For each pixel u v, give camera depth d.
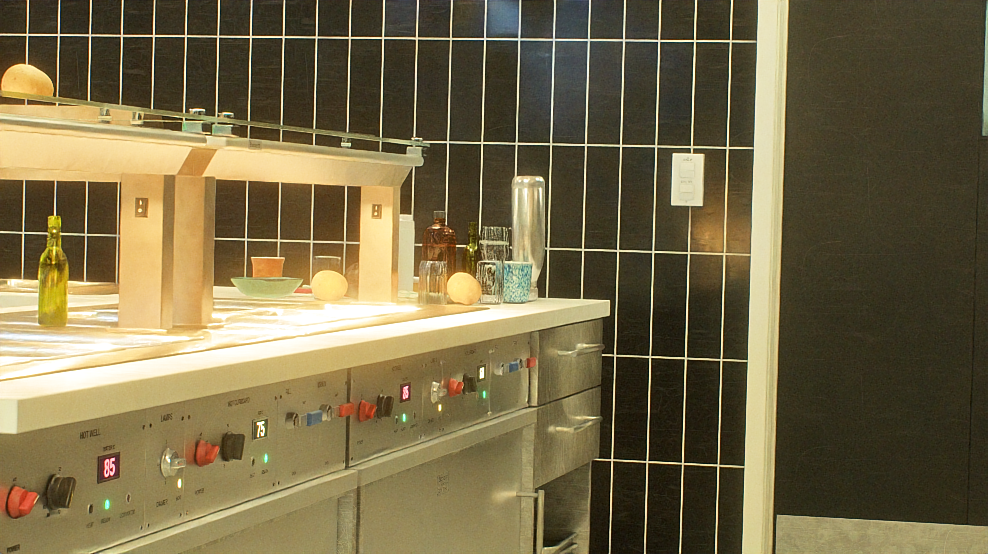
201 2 7.221
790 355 6.933
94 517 2.966
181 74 7.240
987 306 6.799
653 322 6.918
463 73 7.035
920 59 6.828
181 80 7.241
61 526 2.869
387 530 4.191
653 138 6.906
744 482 6.852
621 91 6.926
